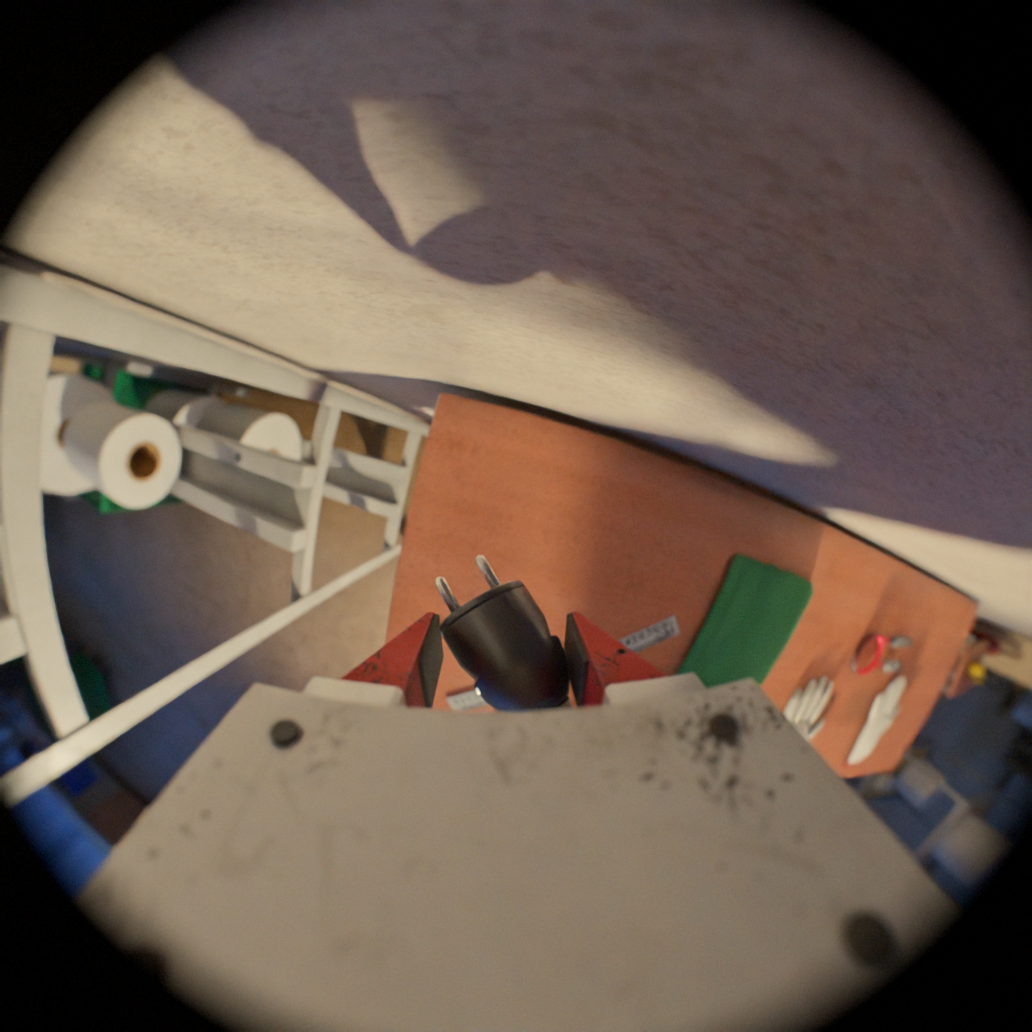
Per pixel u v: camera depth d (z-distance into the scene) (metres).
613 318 0.124
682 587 0.379
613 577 0.380
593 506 0.370
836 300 0.056
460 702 0.410
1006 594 0.212
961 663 0.786
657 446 0.380
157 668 1.501
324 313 0.184
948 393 0.054
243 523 0.517
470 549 0.382
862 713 0.401
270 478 0.542
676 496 0.365
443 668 0.405
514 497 0.372
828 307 0.060
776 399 0.133
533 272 0.105
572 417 0.376
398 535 1.261
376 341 0.242
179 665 1.468
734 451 0.264
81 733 0.128
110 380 0.540
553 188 0.059
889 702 0.379
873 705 0.398
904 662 0.384
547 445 0.364
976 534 0.125
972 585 0.282
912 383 0.063
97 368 0.753
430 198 0.070
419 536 0.383
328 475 1.014
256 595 1.337
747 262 0.061
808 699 0.385
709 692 0.060
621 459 0.362
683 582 0.378
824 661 0.387
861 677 0.390
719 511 0.365
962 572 0.245
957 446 0.071
